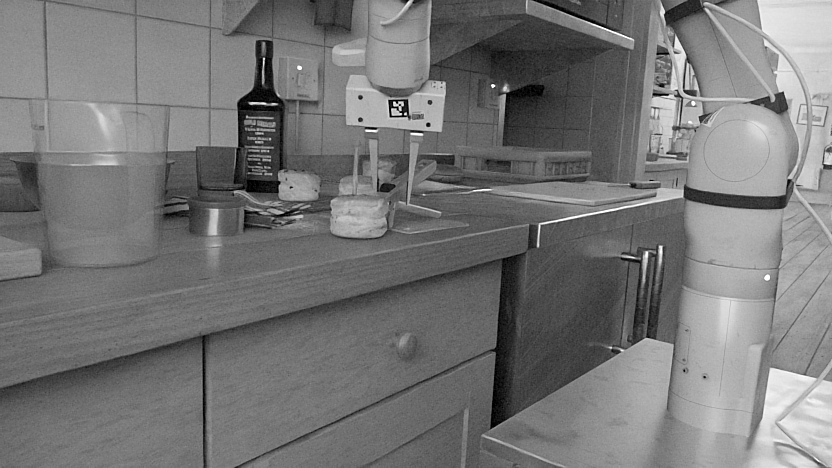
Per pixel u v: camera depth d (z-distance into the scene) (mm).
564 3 1487
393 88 758
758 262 641
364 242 773
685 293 689
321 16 1374
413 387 885
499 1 1365
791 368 3075
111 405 531
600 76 2952
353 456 791
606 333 1360
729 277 648
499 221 1002
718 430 670
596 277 1272
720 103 704
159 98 1173
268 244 732
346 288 688
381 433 829
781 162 615
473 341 980
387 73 740
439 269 820
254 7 1309
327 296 666
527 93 3114
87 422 517
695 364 676
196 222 765
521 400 1081
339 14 1408
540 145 3157
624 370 836
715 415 669
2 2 952
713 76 698
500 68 2011
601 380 799
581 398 742
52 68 1022
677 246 1696
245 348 635
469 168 1800
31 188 723
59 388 495
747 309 648
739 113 628
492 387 1048
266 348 657
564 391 760
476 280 963
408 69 738
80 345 468
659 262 1410
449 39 1516
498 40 1763
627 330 1466
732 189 637
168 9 1163
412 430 884
